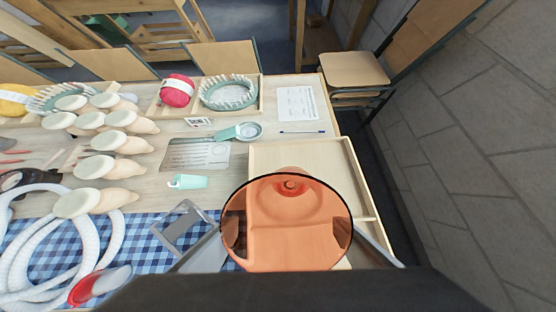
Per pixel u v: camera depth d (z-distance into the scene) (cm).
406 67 60.2
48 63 177.9
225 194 33.3
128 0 108.8
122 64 65.5
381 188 101.3
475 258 54.8
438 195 66.5
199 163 37.0
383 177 104.9
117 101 37.1
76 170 26.9
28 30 156.1
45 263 28.0
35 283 26.5
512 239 44.9
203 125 41.9
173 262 27.4
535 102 38.5
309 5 252.9
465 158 55.1
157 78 72.9
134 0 109.0
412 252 83.7
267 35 207.7
